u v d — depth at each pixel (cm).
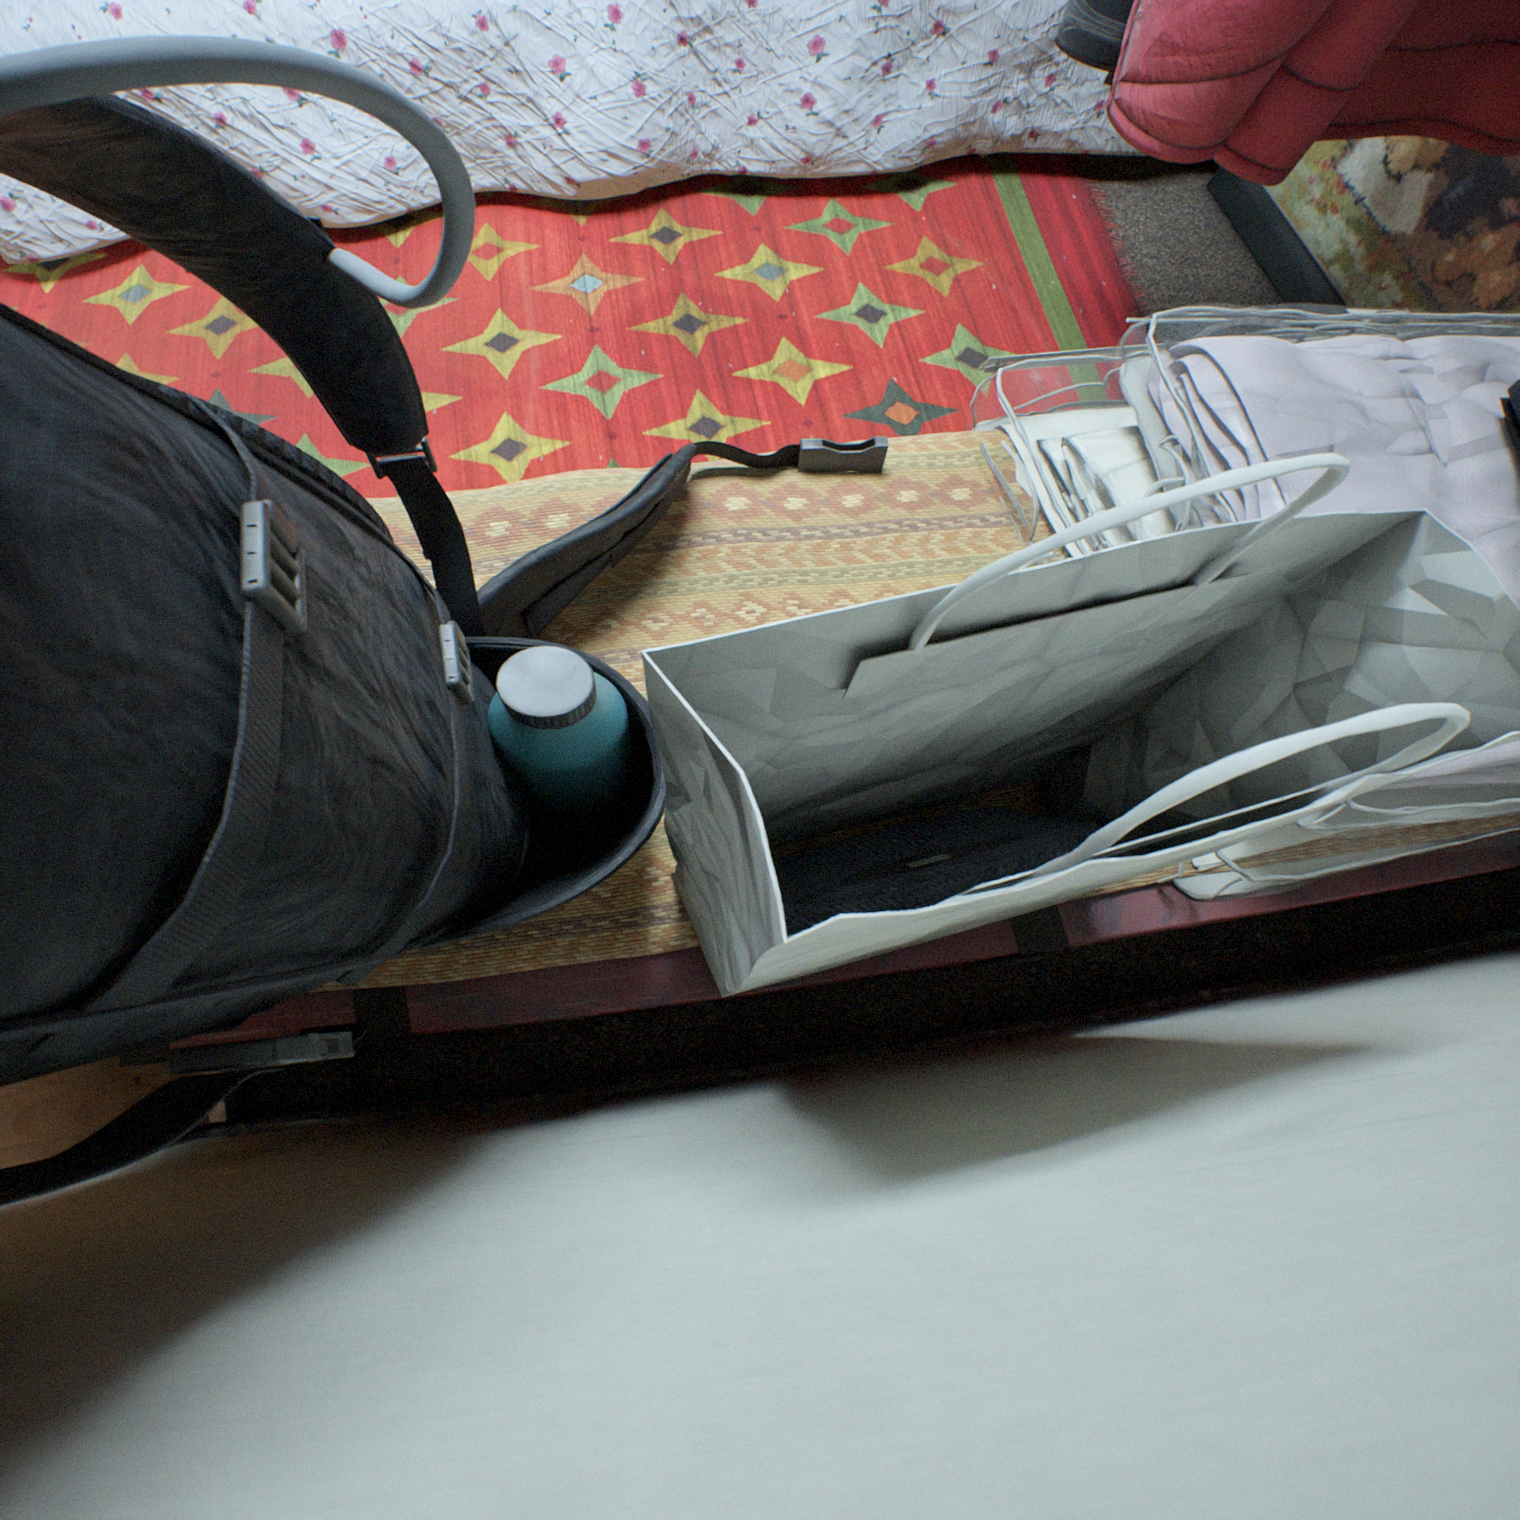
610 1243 28.7
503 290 138.7
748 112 131.0
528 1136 62.4
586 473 83.0
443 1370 18.6
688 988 68.9
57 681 15.7
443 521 56.6
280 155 124.4
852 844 67.6
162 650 18.6
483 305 137.5
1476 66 84.8
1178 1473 10.9
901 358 135.6
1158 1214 23.0
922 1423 13.6
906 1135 42.3
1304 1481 10.2
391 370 45.5
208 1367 19.9
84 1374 20.0
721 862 38.5
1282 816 25.8
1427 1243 17.2
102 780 16.6
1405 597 33.5
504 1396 16.8
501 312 137.1
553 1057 101.6
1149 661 44.6
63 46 14.6
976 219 147.2
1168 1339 15.2
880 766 50.4
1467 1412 11.0
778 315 138.0
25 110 23.8
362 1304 24.3
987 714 44.4
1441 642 32.3
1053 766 69.1
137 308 136.8
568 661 48.1
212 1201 46.2
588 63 119.7
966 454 84.4
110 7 105.5
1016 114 136.5
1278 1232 19.8
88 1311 25.8
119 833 17.2
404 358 45.4
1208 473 64.2
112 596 17.6
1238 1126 31.8
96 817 16.5
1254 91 74.5
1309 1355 13.5
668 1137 53.3
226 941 22.2
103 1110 73.3
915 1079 66.2
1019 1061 67.2
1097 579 30.8
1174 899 72.0
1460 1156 22.7
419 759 32.6
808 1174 36.3
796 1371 16.4
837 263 142.4
